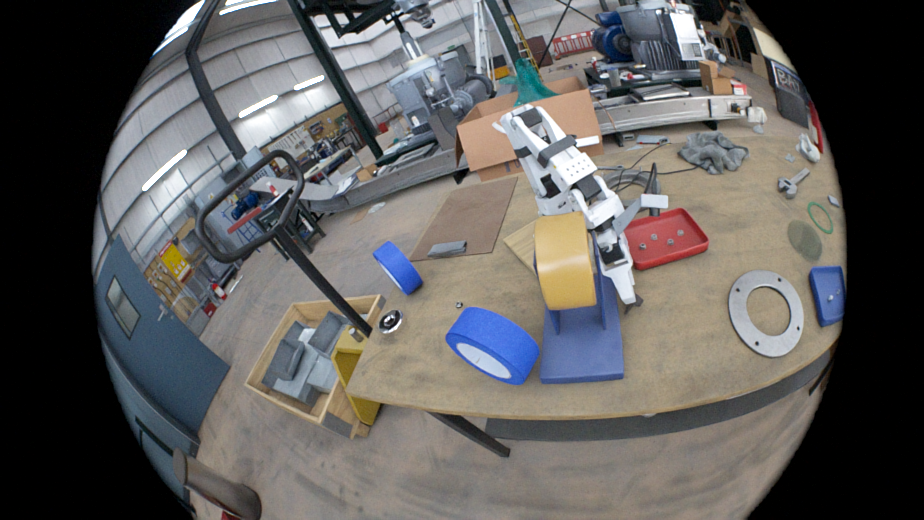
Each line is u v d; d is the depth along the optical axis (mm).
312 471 1123
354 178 3578
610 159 702
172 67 2953
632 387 296
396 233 2754
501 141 1830
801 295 212
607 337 341
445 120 2707
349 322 1446
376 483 1001
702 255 373
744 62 3564
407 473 1007
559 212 462
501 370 373
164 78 2824
